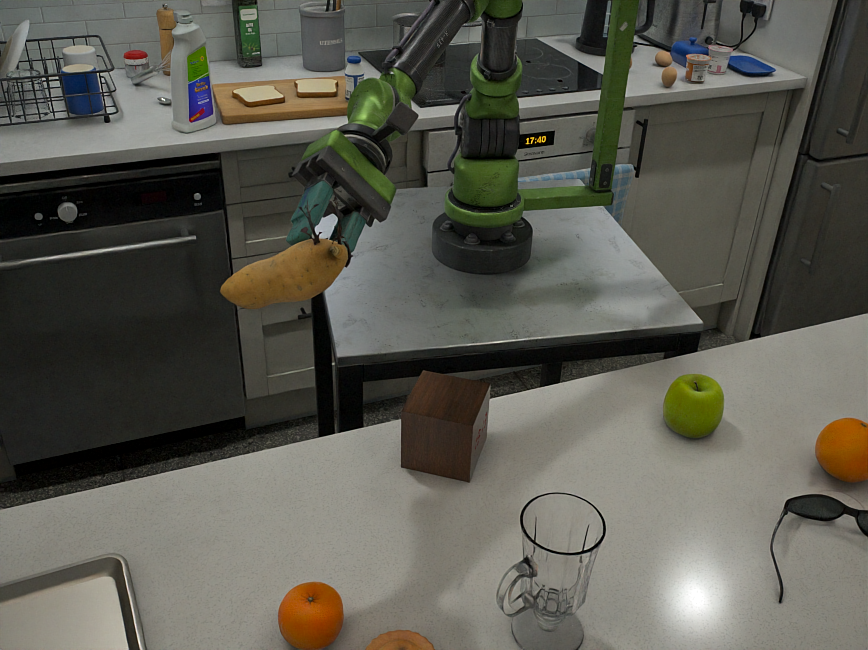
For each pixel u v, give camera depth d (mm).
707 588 911
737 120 2555
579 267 1462
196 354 2241
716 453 1095
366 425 2548
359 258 1464
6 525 955
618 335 1304
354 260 1458
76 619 852
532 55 2595
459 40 2707
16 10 2213
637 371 1240
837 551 961
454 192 1426
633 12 1350
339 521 976
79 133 1957
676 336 1331
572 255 1498
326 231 1546
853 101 2504
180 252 2083
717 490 1038
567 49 2686
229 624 854
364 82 974
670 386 1119
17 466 2305
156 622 854
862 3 2340
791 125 2602
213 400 2332
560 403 1172
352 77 2089
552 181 1767
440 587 901
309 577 907
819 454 1047
